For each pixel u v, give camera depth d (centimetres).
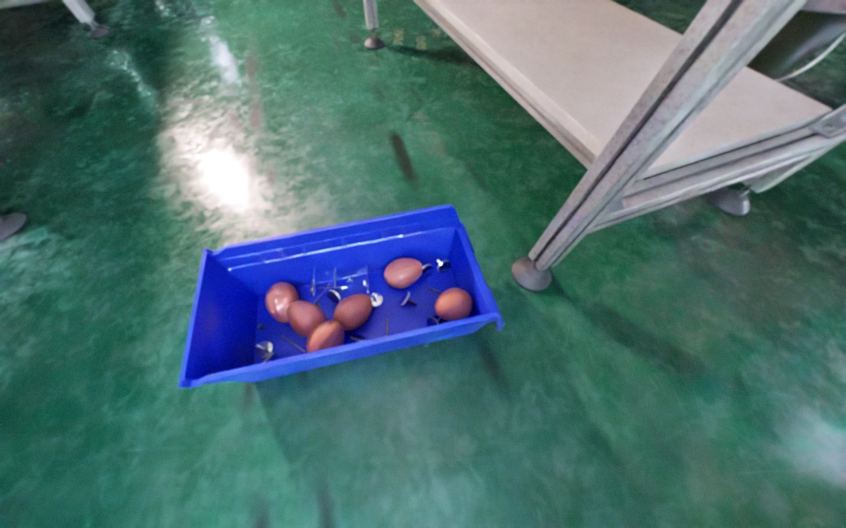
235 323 46.7
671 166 42.8
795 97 48.8
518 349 49.5
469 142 78.9
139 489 40.9
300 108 89.9
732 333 49.9
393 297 54.9
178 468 42.0
